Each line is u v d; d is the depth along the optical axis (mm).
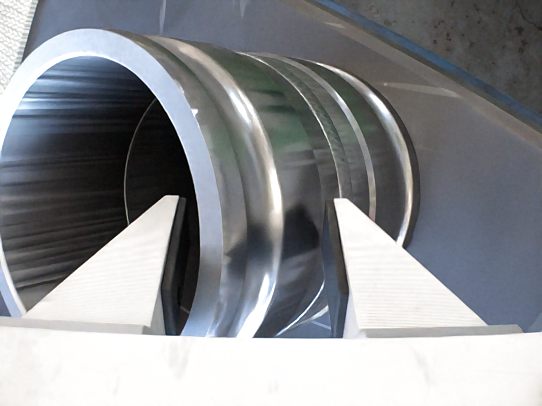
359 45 212
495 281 193
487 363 74
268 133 134
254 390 70
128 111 190
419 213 206
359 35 214
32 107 158
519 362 74
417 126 203
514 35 1054
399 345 76
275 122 138
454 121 196
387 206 180
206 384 70
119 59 128
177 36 258
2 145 159
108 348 74
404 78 204
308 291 156
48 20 308
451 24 1120
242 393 69
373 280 115
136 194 211
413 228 205
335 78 187
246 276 130
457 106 194
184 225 135
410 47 968
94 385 69
